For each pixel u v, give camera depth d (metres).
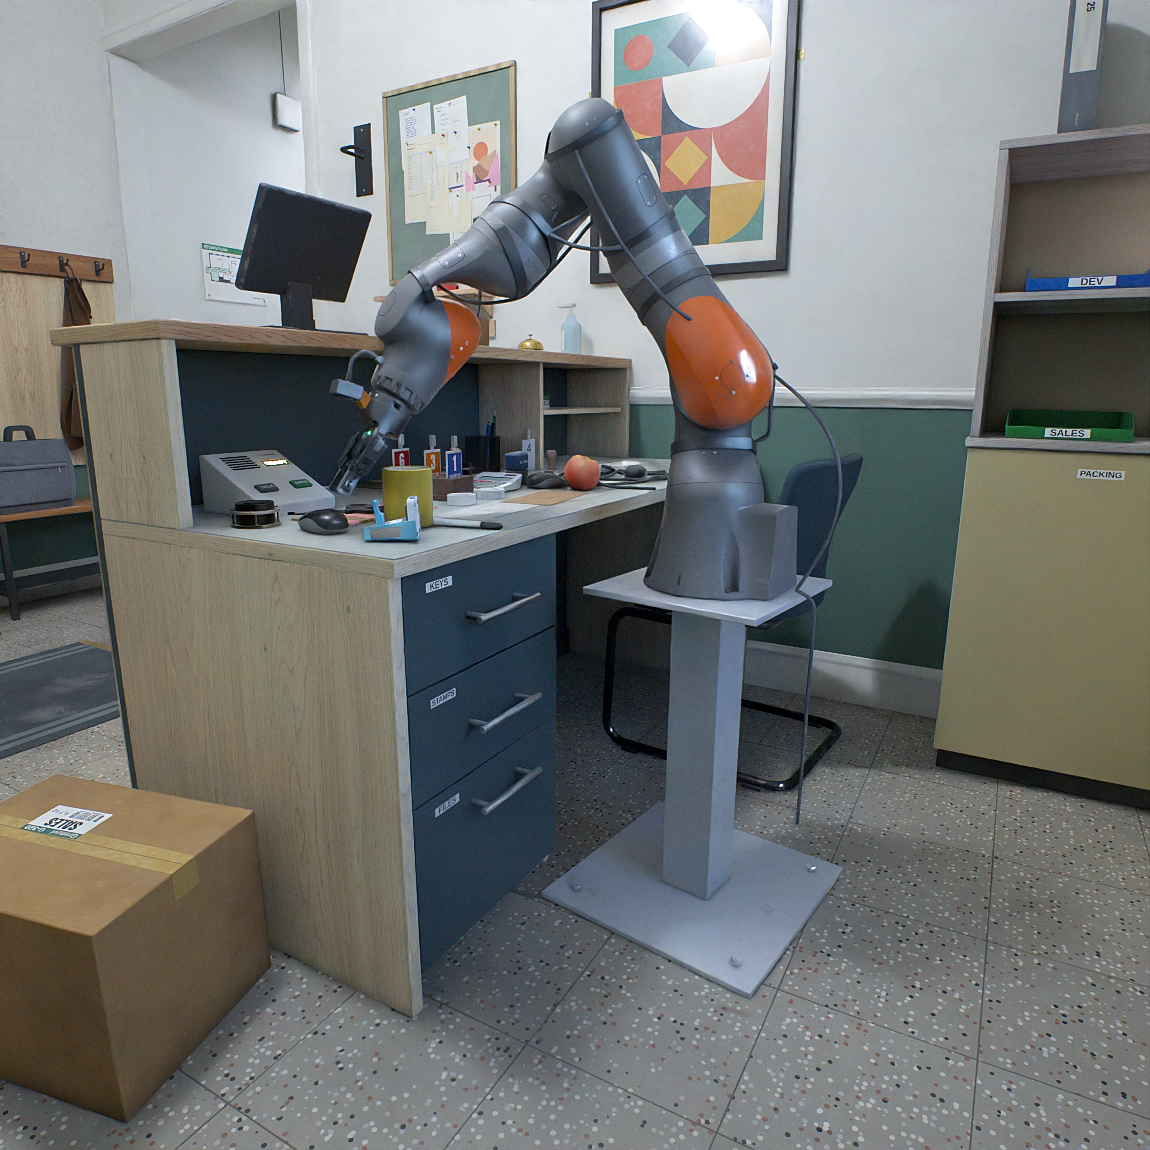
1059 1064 1.113
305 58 3.034
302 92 3.075
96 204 3.701
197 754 1.361
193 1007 1.132
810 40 2.160
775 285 2.342
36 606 3.549
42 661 2.803
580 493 1.704
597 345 2.672
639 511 2.684
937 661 2.320
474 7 2.651
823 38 2.143
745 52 2.242
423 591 1.113
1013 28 1.923
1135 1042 1.148
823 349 2.310
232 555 1.203
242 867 1.226
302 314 1.542
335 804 1.196
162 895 1.061
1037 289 1.724
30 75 3.377
